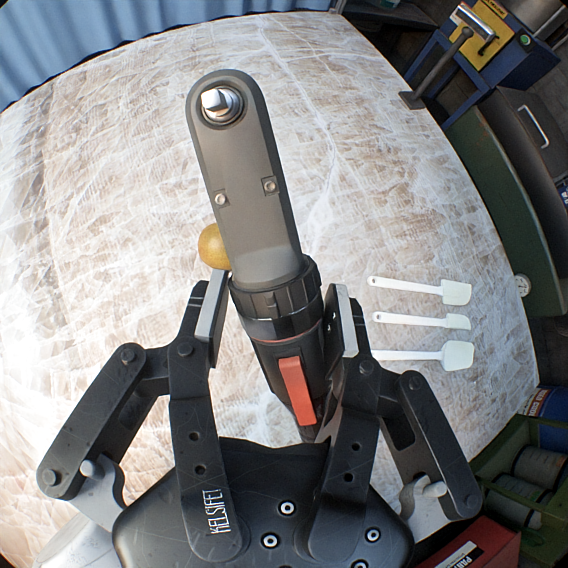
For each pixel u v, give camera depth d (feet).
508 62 2.010
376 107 1.852
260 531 0.167
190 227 1.471
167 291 1.398
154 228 1.436
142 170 1.473
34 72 1.265
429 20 3.290
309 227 1.584
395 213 1.703
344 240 1.608
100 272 1.345
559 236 2.207
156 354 0.290
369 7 2.949
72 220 1.353
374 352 1.506
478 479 2.677
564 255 2.206
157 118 1.542
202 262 1.453
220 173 0.302
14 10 0.608
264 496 0.191
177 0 1.455
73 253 1.328
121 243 1.391
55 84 1.449
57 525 0.963
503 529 1.610
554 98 2.276
